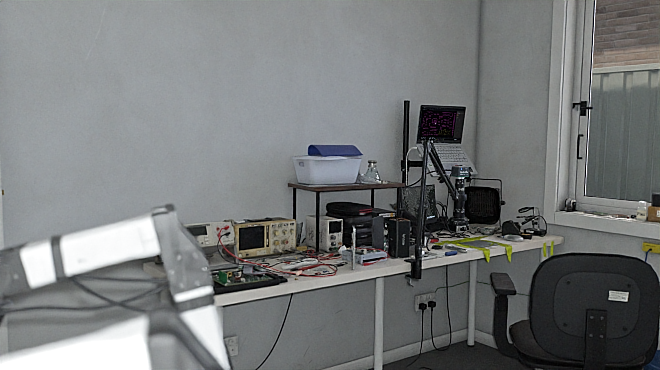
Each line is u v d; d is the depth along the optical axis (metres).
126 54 2.279
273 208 2.734
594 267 2.066
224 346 0.980
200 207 2.516
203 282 0.878
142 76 2.323
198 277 0.875
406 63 3.157
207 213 2.538
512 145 3.343
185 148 2.454
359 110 2.991
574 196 3.151
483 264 3.548
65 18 2.139
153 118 2.363
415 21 3.171
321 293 2.943
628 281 2.053
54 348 0.485
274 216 2.741
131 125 2.313
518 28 3.275
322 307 2.955
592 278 2.069
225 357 0.933
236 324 2.668
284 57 2.702
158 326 0.486
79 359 0.467
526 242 2.896
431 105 3.086
